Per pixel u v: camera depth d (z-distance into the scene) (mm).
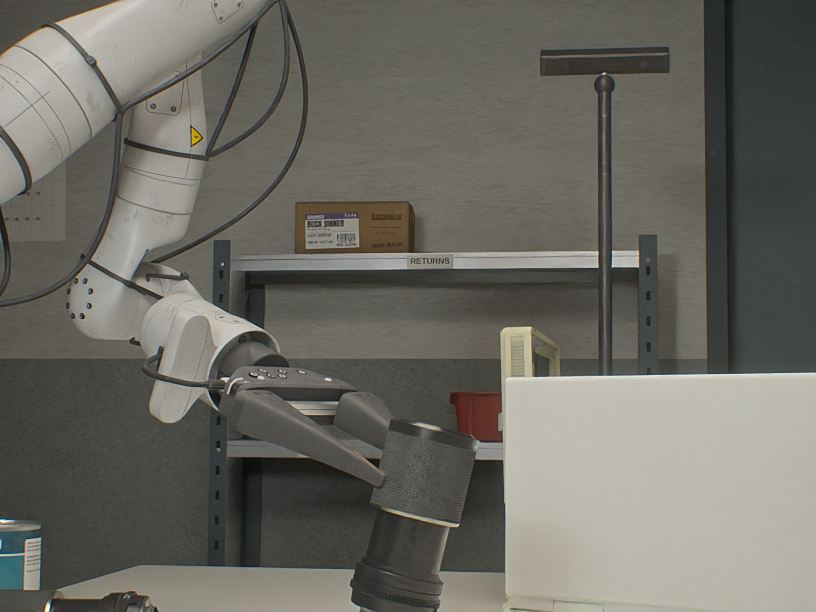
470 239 3192
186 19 1141
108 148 3338
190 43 1155
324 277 3216
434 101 3231
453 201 3205
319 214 3004
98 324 1235
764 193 3246
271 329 3243
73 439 3291
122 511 3259
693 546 1190
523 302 3163
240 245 3271
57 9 3387
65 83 1091
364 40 3268
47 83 1085
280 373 1133
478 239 3190
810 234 3223
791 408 1150
